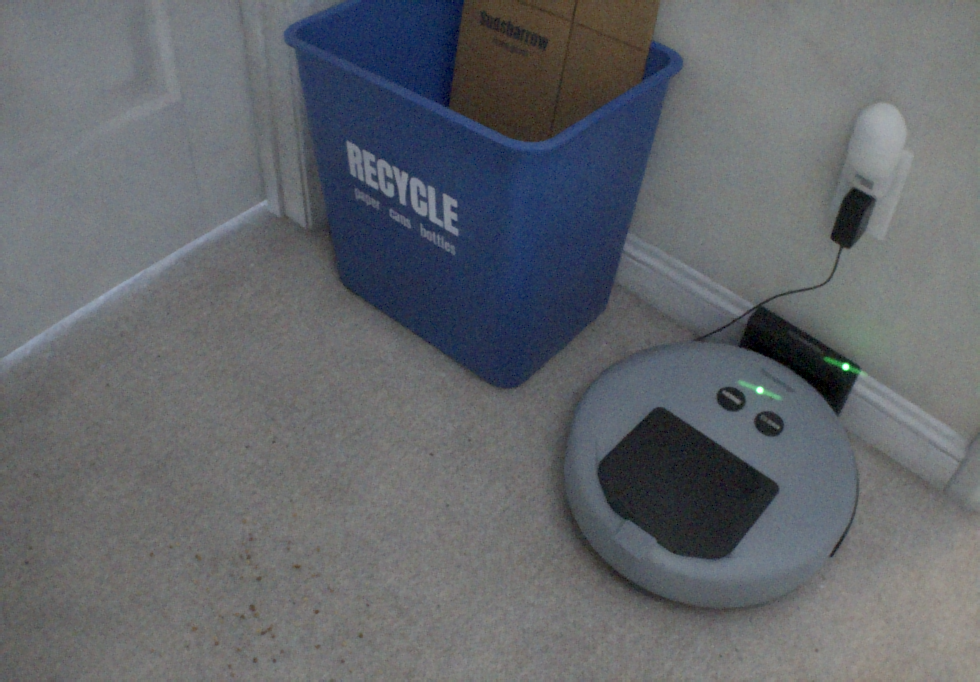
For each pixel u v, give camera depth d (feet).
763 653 2.740
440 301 3.416
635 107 2.946
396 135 2.972
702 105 3.197
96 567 2.857
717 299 3.623
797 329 3.338
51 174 3.227
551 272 3.147
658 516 2.768
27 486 3.070
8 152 3.012
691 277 3.677
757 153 3.135
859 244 3.012
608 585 2.924
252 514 3.064
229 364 3.564
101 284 3.723
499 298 3.132
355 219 3.493
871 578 2.939
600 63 3.245
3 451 3.175
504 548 3.017
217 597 2.820
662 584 2.748
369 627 2.781
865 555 3.009
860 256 3.035
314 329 3.723
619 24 3.118
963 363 2.914
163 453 3.229
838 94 2.760
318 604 2.830
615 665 2.713
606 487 2.843
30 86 2.963
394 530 3.051
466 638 2.770
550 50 3.366
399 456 3.278
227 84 3.702
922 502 3.176
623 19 3.098
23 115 3.021
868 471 3.284
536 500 3.163
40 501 3.028
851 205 2.778
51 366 3.507
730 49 2.974
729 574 2.650
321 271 3.982
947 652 2.704
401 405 3.451
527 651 2.744
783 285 3.369
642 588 2.918
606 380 3.199
